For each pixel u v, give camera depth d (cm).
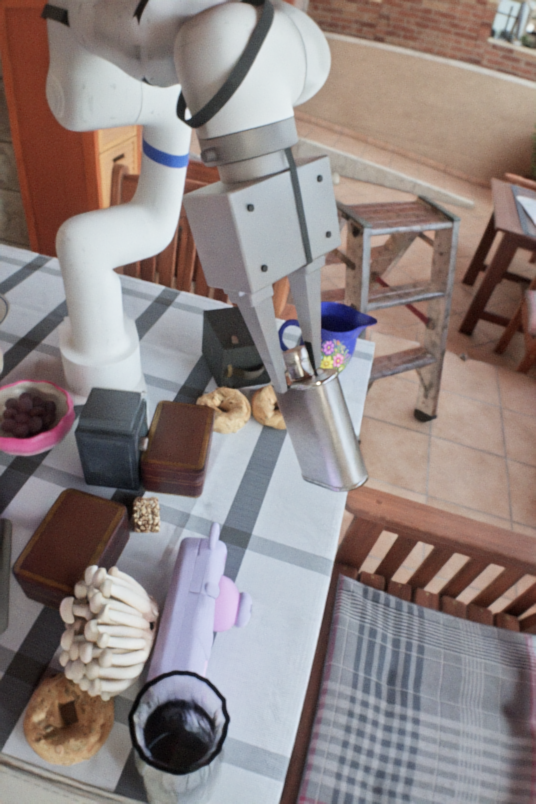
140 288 102.9
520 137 491.2
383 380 216.2
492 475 183.9
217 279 40.9
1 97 179.0
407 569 151.5
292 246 39.4
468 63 478.1
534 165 464.6
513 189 300.3
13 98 171.7
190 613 47.4
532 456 193.9
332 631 90.1
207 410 70.6
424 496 172.8
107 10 35.4
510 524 168.4
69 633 44.4
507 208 271.2
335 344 80.8
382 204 162.7
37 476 66.8
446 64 466.4
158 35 34.3
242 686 51.2
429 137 521.0
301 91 35.4
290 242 39.2
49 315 92.7
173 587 49.1
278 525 66.0
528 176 490.4
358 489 90.6
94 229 61.6
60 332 77.5
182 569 50.2
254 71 31.4
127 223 64.2
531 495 179.0
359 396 86.8
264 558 62.3
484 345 299.0
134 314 96.1
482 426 202.9
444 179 521.7
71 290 66.3
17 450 64.6
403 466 181.7
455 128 506.4
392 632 89.8
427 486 176.2
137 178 121.9
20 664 49.7
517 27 525.3
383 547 156.1
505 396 219.3
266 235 37.3
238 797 43.7
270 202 36.6
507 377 229.9
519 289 361.7
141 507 64.2
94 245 62.0
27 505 63.5
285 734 48.2
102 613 43.3
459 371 228.1
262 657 53.6
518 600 96.1
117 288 69.1
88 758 43.0
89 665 41.6
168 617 47.0
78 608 46.1
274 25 31.2
